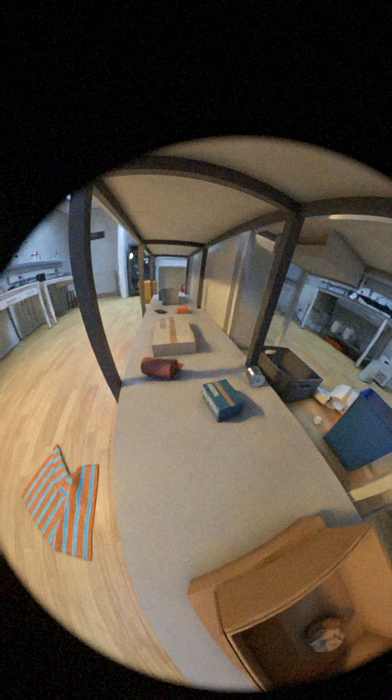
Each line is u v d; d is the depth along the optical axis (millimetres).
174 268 2888
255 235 476
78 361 691
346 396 766
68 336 899
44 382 495
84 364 686
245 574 142
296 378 998
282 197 141
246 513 262
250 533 237
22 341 690
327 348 2050
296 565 119
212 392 390
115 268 2094
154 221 309
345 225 206
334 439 648
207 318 1026
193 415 394
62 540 174
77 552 180
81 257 107
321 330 2816
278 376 747
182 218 320
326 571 85
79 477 319
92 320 222
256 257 645
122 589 173
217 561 191
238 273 661
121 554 242
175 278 3134
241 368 605
